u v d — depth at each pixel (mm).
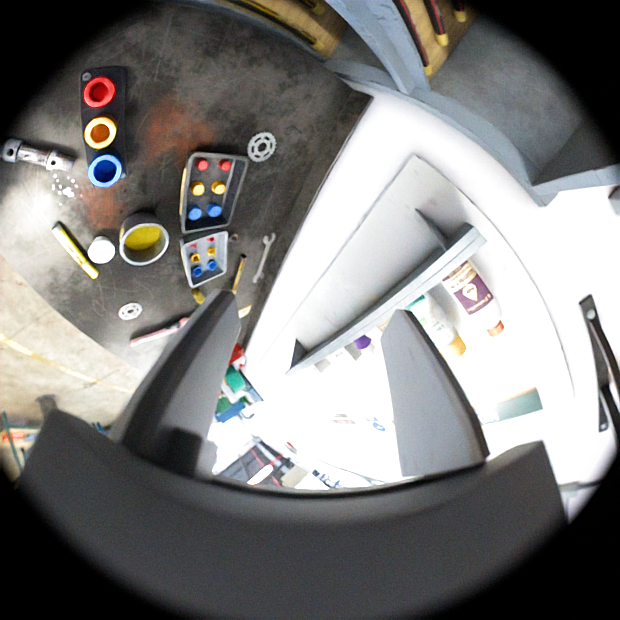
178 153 201
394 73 130
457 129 181
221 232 389
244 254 590
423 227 339
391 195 353
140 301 385
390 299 325
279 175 401
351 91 253
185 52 66
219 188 305
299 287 737
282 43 108
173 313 541
